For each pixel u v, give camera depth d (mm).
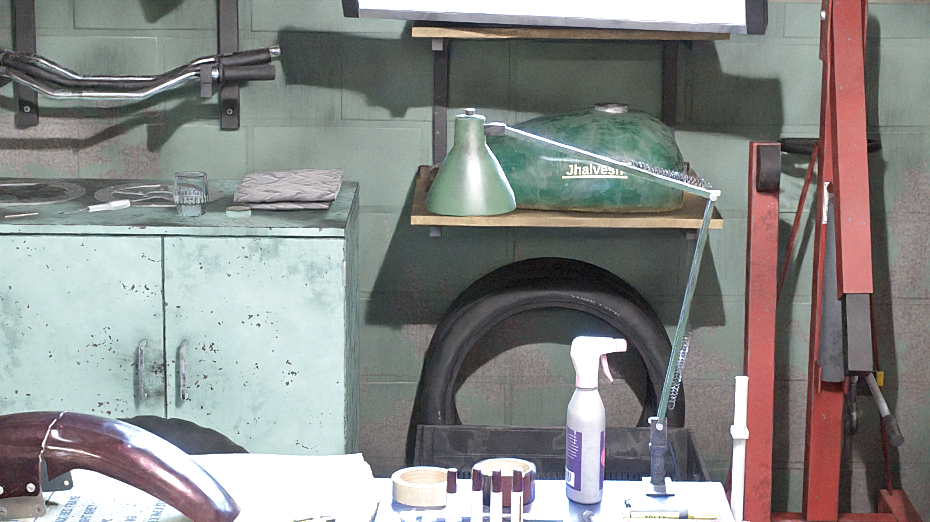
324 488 3155
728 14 3933
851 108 4394
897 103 4821
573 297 4669
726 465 5008
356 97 4822
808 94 4818
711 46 4795
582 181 4243
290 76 4813
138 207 4403
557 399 4973
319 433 4313
